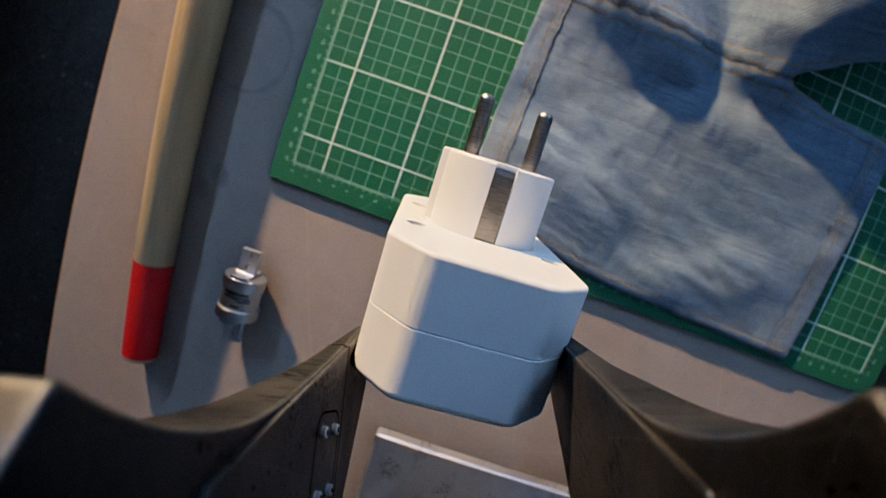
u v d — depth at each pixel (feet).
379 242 1.100
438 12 1.009
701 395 1.096
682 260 1.027
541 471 1.152
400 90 1.038
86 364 1.205
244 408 0.261
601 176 1.014
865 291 1.023
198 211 1.122
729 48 0.960
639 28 0.936
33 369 3.907
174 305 1.161
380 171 1.066
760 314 1.037
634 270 1.042
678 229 1.025
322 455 0.342
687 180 1.009
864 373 1.049
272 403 0.273
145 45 1.075
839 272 1.022
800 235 1.007
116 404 1.215
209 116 1.088
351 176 1.072
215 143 1.096
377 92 1.042
